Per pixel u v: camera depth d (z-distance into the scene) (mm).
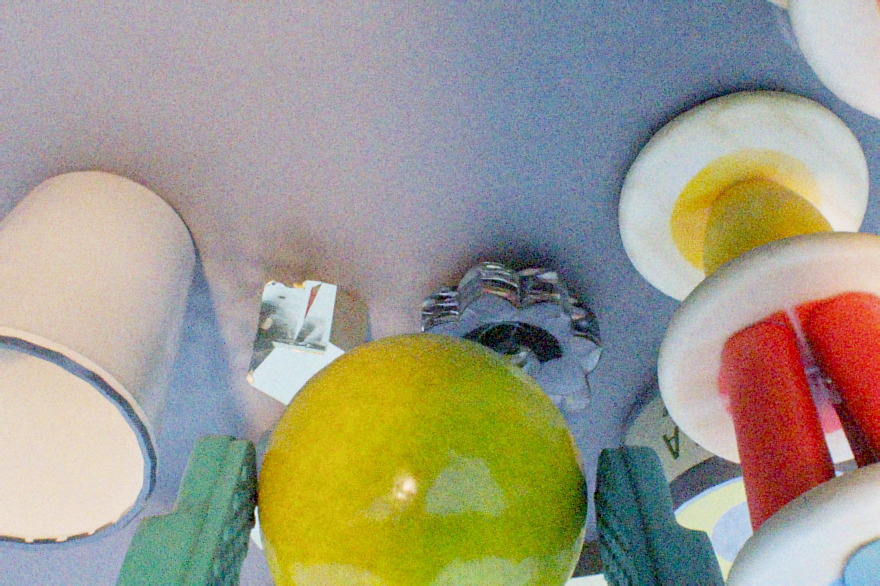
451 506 171
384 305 358
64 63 304
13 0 293
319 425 181
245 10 294
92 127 317
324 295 328
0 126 317
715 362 259
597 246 342
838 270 241
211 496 174
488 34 297
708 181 313
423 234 339
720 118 301
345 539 172
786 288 245
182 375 378
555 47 299
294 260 346
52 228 288
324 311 327
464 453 173
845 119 312
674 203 318
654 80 305
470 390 180
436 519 170
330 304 328
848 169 310
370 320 362
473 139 318
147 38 299
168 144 320
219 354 372
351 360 192
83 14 295
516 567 177
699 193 316
